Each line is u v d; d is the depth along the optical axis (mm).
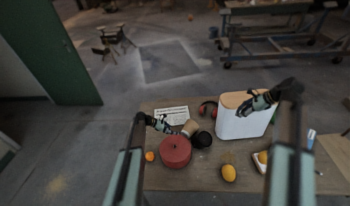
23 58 2112
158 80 3027
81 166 1850
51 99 2653
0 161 1870
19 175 1826
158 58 3689
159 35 4775
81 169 1823
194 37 4453
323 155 980
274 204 347
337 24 4359
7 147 1955
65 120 2426
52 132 2268
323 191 839
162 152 980
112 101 2673
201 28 4944
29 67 2204
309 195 348
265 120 992
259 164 920
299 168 357
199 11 6414
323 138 1382
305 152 401
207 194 1536
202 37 4409
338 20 4568
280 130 457
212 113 1222
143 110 1392
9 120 2521
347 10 4322
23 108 2716
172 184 922
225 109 927
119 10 7640
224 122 997
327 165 934
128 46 4068
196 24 5261
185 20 5674
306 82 2652
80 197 1603
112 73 3348
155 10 7095
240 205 1449
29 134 2273
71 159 1927
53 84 2381
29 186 1724
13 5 1674
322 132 1937
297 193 329
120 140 2077
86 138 2143
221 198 1502
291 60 3189
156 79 3057
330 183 864
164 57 3703
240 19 5294
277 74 2879
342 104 2240
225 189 882
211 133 1161
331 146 1323
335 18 4702
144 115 927
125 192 441
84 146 2051
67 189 1670
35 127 2366
